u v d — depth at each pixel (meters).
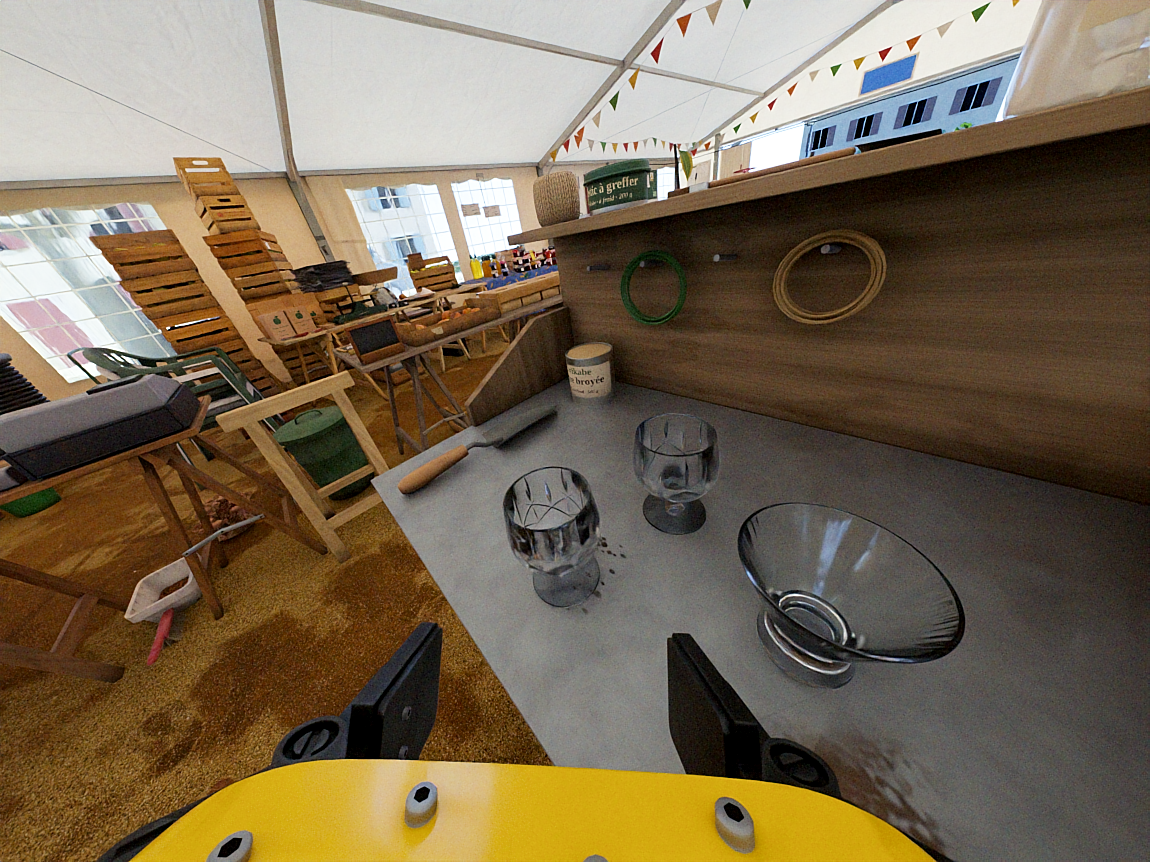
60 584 1.221
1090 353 0.276
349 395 3.410
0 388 2.470
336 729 0.069
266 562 1.512
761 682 0.230
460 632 1.077
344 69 2.932
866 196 0.328
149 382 0.990
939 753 0.189
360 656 1.066
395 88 3.311
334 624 1.181
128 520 2.040
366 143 3.862
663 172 8.342
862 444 0.414
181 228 3.422
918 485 0.347
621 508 0.392
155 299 2.316
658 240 0.503
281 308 2.668
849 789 0.183
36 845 0.806
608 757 0.211
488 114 4.184
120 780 0.890
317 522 1.365
